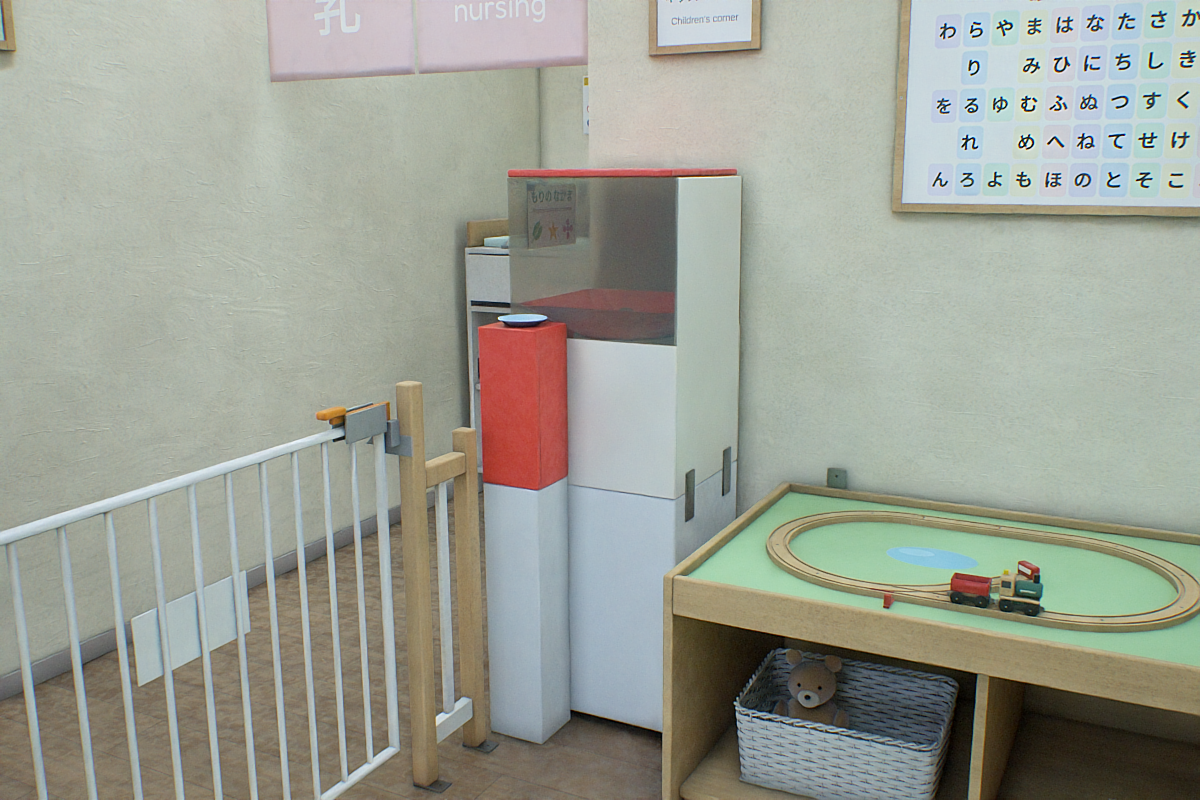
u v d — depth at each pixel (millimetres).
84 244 2523
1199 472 2029
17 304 2389
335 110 3223
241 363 2987
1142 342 2033
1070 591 1816
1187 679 1498
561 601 2254
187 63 2734
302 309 3177
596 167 2483
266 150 2996
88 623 2625
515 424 2120
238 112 2896
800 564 1914
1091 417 2099
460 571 2155
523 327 2110
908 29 2106
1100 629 1653
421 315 3683
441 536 2065
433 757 2085
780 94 2259
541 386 2100
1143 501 2083
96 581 2635
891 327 2243
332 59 2839
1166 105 1938
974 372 2184
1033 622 1683
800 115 2248
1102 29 1962
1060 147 2029
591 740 2255
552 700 2259
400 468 1963
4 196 2340
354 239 3349
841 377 2311
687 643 1932
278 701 1760
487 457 2165
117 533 2676
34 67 2373
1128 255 2017
